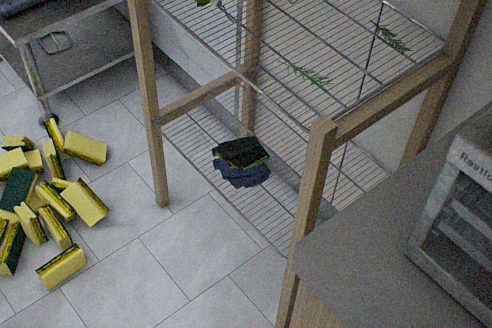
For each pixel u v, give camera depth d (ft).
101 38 7.904
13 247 6.242
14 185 6.571
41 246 6.521
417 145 4.747
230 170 5.282
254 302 6.144
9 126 7.611
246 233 6.664
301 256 3.091
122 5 8.369
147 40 4.979
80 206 6.528
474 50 4.007
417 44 4.384
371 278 2.967
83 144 7.074
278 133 6.665
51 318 6.003
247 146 5.382
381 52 4.726
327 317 3.374
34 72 6.930
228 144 5.416
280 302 5.323
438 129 4.645
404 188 3.318
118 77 8.202
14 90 8.016
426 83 3.958
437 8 4.079
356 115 3.707
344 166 5.943
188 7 6.876
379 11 4.527
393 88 3.861
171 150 7.401
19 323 5.964
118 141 7.480
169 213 6.816
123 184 7.064
